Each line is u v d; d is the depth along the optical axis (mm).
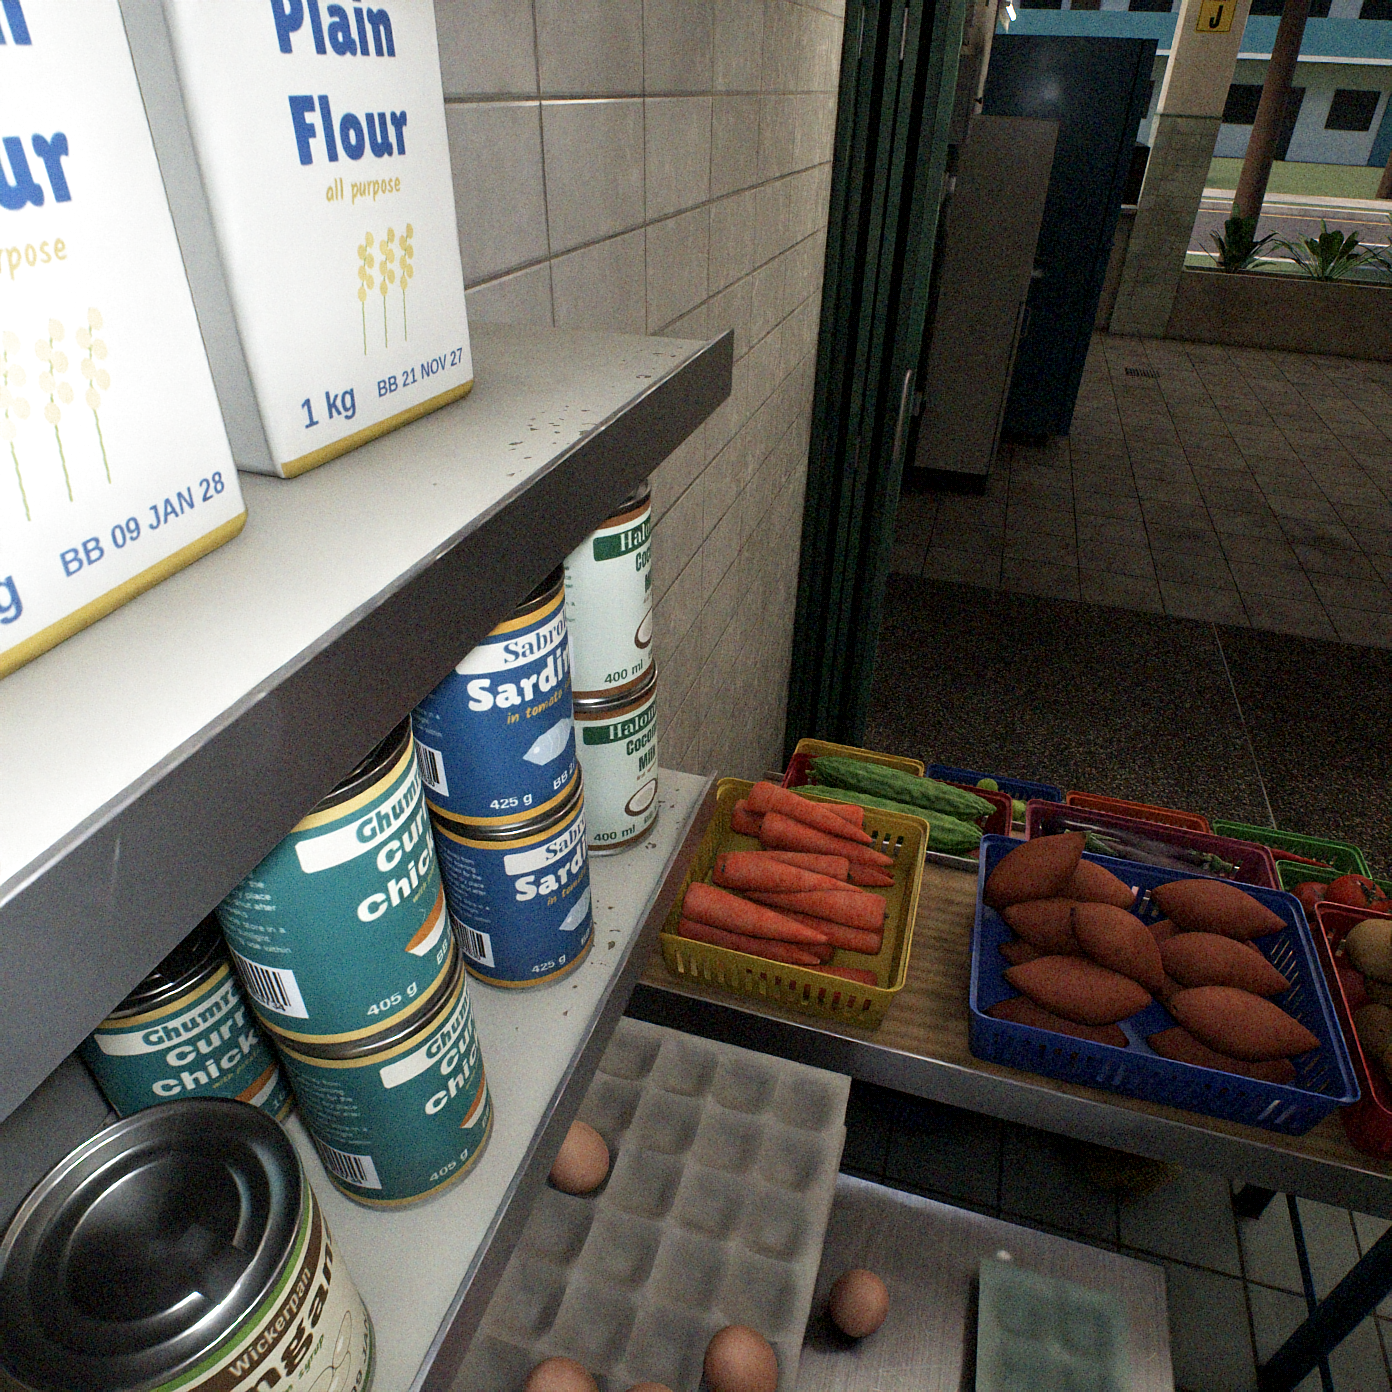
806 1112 722
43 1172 382
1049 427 4838
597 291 754
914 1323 718
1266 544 3930
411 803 294
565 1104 423
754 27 1017
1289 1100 737
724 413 1192
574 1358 565
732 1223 637
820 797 1013
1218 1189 1609
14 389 182
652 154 809
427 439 332
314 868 270
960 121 3145
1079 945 828
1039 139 3512
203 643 212
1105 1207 1582
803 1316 584
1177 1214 1572
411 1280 355
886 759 1637
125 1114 368
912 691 2924
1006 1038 793
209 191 245
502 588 271
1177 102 6348
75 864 146
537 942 453
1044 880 848
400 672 227
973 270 3826
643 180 801
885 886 947
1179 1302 1454
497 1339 571
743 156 1067
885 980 897
